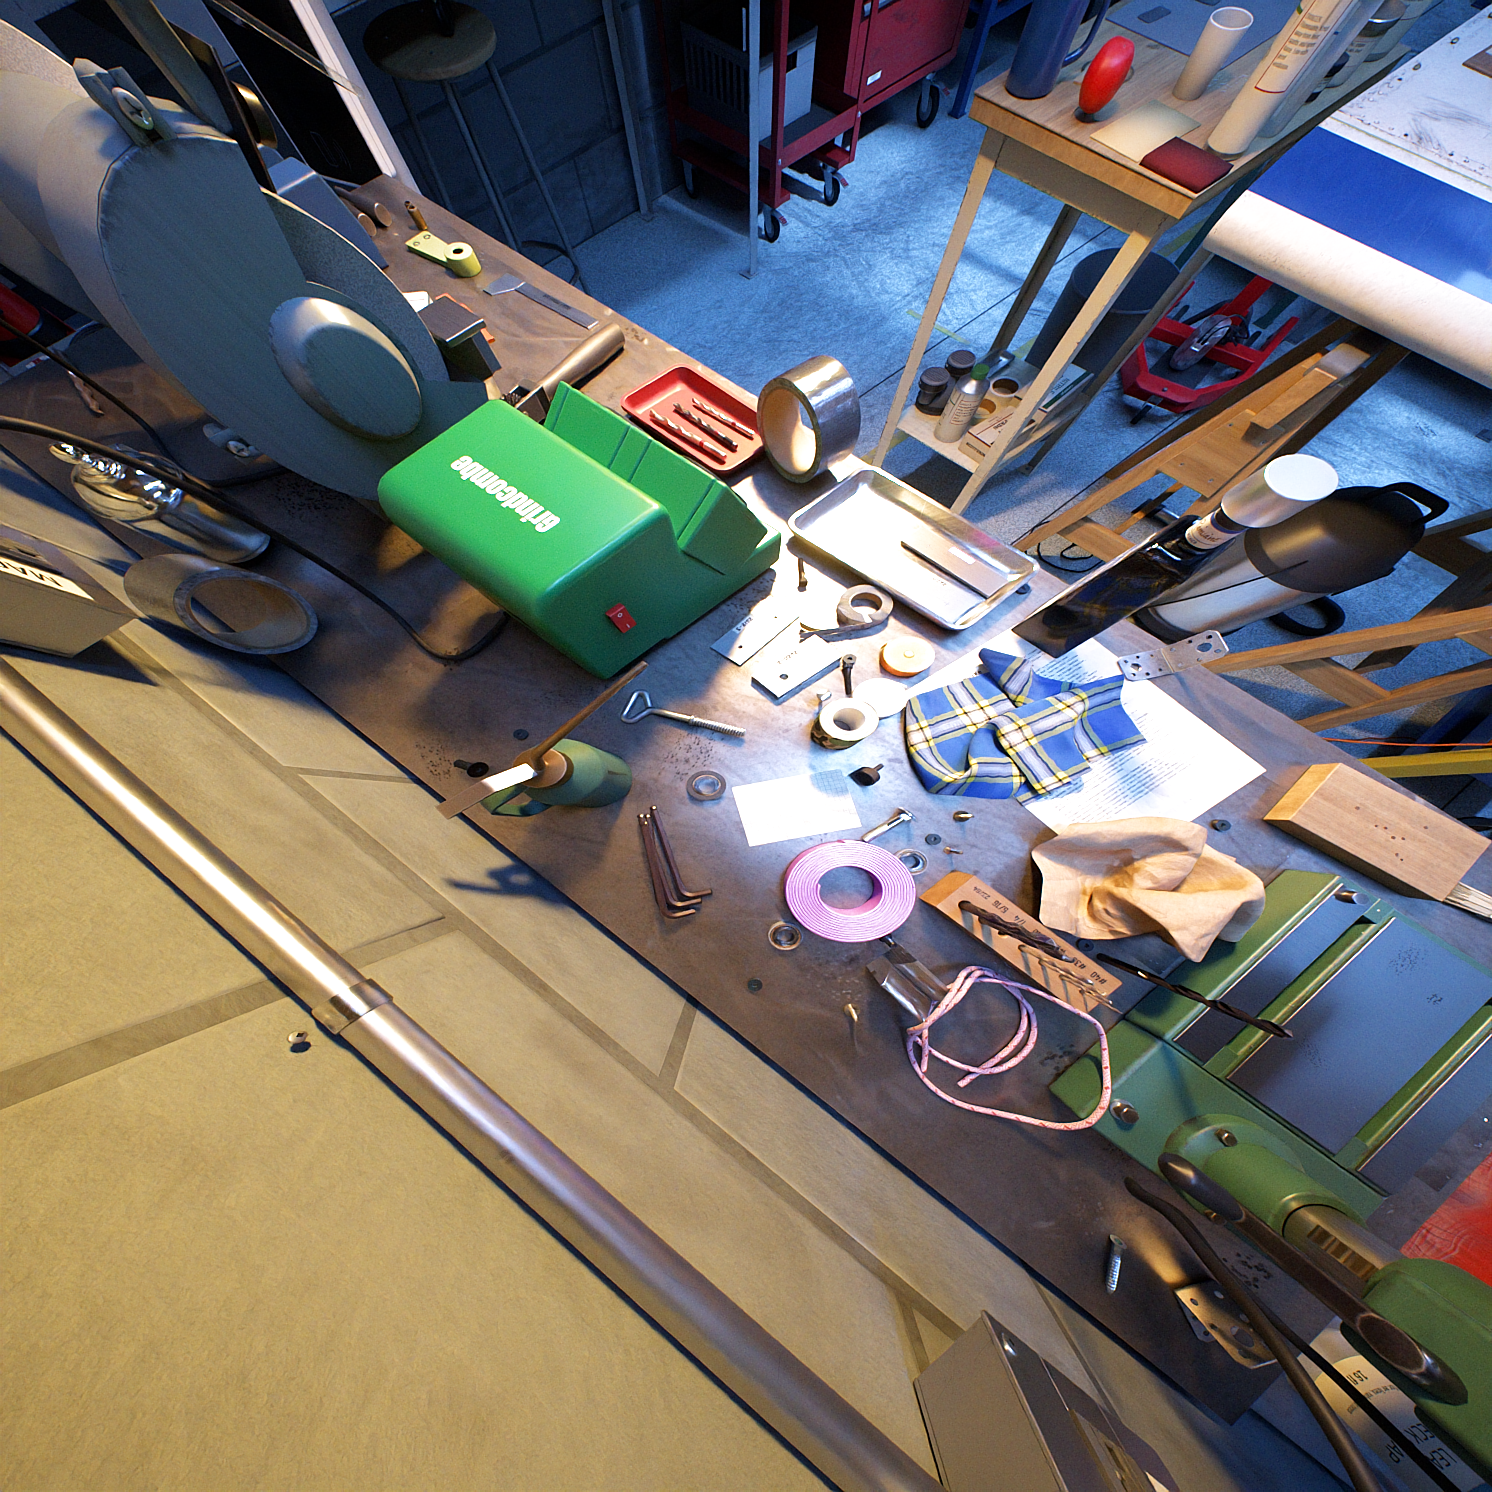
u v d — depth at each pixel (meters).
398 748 0.385
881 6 1.302
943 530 0.409
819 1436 0.134
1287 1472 0.310
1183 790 0.370
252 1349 0.094
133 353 0.459
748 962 0.352
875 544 0.410
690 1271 0.150
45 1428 0.075
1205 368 1.454
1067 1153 0.327
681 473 0.273
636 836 0.370
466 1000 0.212
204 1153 0.114
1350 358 0.651
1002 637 0.394
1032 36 0.588
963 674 0.389
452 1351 0.111
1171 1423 0.275
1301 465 0.218
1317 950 0.314
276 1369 0.093
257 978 0.160
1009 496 1.425
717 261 1.598
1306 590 0.989
